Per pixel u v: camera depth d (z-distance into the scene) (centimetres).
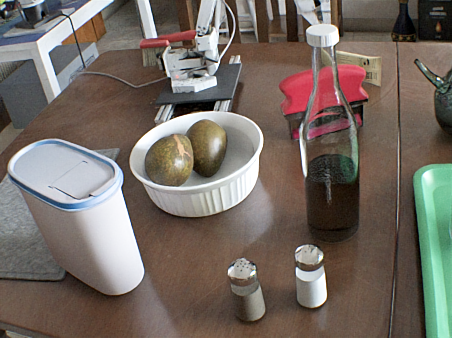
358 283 61.5
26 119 222.4
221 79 107.4
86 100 116.3
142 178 74.7
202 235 73.3
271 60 117.7
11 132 226.2
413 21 300.0
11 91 214.6
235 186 74.8
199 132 81.2
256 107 100.8
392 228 68.1
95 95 117.6
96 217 57.6
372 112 93.0
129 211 80.3
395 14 302.0
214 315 61.1
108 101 113.8
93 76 127.3
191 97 102.8
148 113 105.8
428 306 53.9
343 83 83.9
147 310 63.2
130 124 103.3
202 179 83.0
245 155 85.5
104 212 57.9
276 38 323.5
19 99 216.1
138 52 135.4
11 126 231.4
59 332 61.7
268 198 77.8
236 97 105.4
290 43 124.3
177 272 68.0
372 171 79.0
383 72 105.2
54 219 60.7
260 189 79.8
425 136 84.2
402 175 76.9
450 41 287.3
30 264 72.6
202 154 80.3
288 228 71.7
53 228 62.8
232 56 117.9
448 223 66.4
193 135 81.3
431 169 73.5
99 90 119.6
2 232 79.9
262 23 143.5
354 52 115.1
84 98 117.4
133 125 102.7
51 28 171.6
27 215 82.8
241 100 104.0
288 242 69.5
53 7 196.8
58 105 116.9
